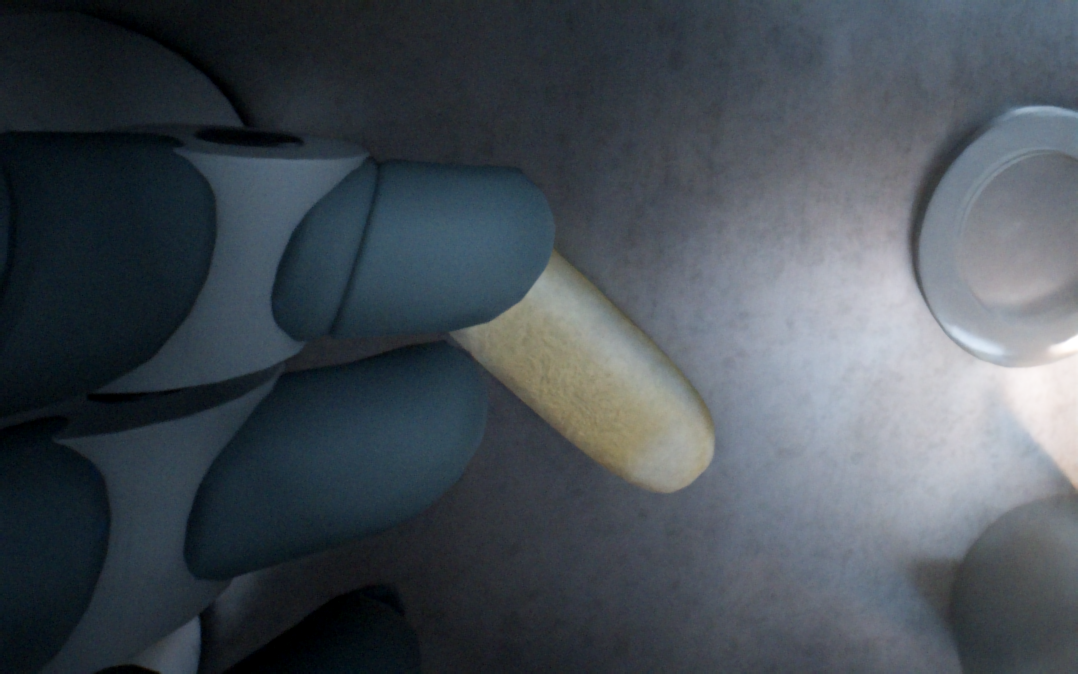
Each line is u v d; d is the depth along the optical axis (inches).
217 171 2.61
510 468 6.37
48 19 4.80
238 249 2.65
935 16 7.25
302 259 2.79
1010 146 7.60
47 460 2.52
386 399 3.39
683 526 6.86
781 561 7.18
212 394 3.01
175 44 5.45
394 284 3.00
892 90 7.17
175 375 2.52
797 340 7.07
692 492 6.87
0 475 2.41
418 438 3.38
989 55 7.45
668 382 6.39
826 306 7.13
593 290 6.38
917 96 7.25
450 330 3.30
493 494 6.34
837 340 7.19
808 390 7.14
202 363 2.58
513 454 6.37
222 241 2.62
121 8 5.34
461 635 6.35
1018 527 7.97
